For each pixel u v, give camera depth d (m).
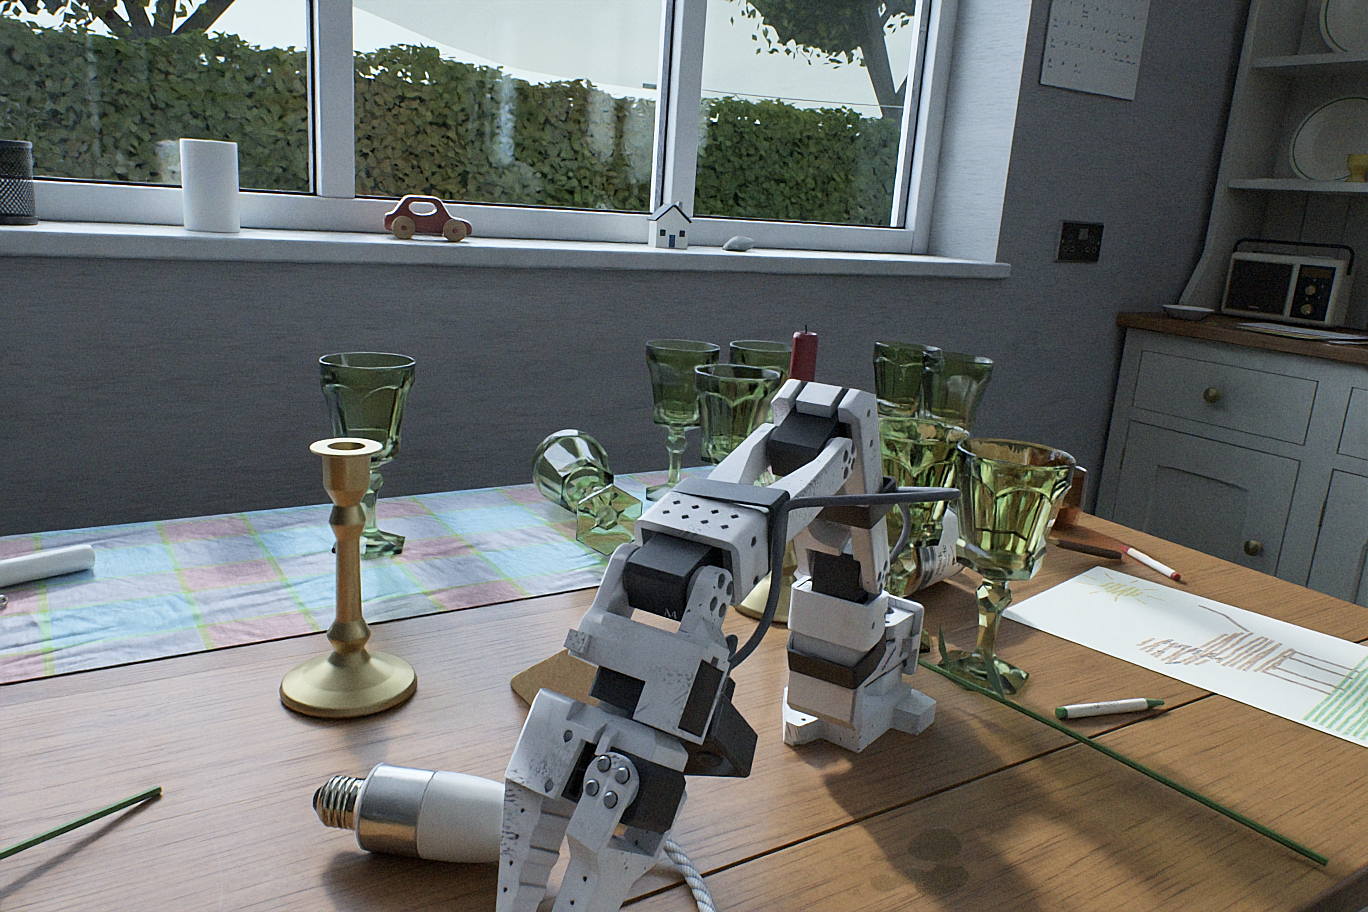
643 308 1.659
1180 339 2.227
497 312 1.526
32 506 1.261
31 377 1.228
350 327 1.416
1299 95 2.376
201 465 1.355
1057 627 0.887
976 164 2.095
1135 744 0.697
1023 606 0.930
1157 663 0.828
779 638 0.827
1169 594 0.986
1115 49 2.102
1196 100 2.298
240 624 0.780
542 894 0.419
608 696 0.418
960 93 2.116
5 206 1.220
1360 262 2.295
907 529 0.630
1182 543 2.269
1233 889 0.551
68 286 1.225
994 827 0.591
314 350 1.397
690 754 0.474
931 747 0.675
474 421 1.549
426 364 1.487
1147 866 0.565
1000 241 2.069
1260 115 2.356
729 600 0.436
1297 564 2.057
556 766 0.410
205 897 0.491
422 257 1.426
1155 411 2.296
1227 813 0.607
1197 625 0.915
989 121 2.059
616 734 0.407
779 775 0.629
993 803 0.615
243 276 1.326
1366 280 2.288
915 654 0.707
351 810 0.521
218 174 1.337
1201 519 2.228
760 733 0.677
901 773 0.641
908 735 0.688
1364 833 0.611
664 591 0.428
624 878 0.400
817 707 0.639
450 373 1.510
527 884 0.411
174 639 0.748
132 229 1.302
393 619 0.809
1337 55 2.142
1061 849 0.575
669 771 0.407
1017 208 2.072
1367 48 2.205
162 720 0.642
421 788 0.517
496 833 0.508
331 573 0.891
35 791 0.562
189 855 0.519
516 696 0.703
